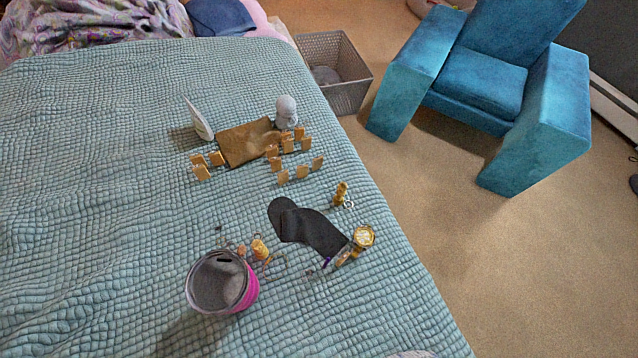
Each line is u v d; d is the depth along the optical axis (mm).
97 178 586
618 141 1744
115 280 469
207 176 599
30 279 468
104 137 647
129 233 520
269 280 498
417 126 1665
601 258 1278
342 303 487
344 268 525
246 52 880
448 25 1431
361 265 531
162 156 635
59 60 777
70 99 708
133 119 686
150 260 503
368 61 1999
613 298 1177
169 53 842
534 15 1307
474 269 1199
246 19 1026
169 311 463
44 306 449
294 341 444
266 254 514
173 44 862
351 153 689
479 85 1312
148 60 807
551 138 1096
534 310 1123
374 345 459
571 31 1857
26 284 458
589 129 1072
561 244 1301
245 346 440
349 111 1639
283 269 516
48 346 421
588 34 1777
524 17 1332
